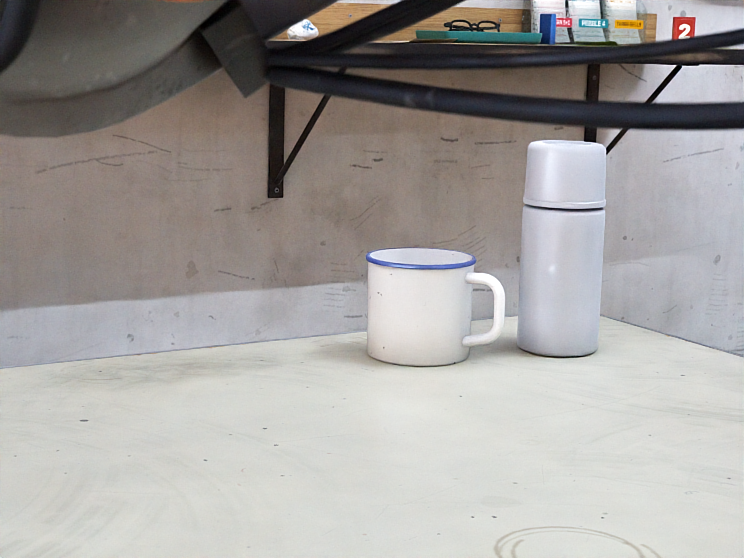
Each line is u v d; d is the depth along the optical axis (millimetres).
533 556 704
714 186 3222
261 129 2610
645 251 3147
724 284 3290
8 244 2401
